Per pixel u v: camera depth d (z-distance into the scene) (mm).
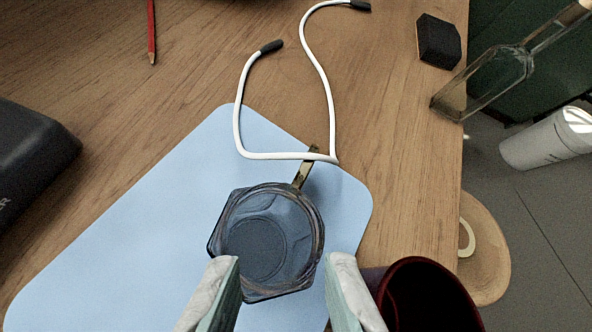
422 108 367
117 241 196
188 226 214
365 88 356
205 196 229
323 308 211
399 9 485
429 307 196
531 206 1587
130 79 268
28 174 177
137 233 202
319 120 308
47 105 233
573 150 1413
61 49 263
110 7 306
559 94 1512
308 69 344
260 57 331
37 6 280
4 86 231
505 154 1711
